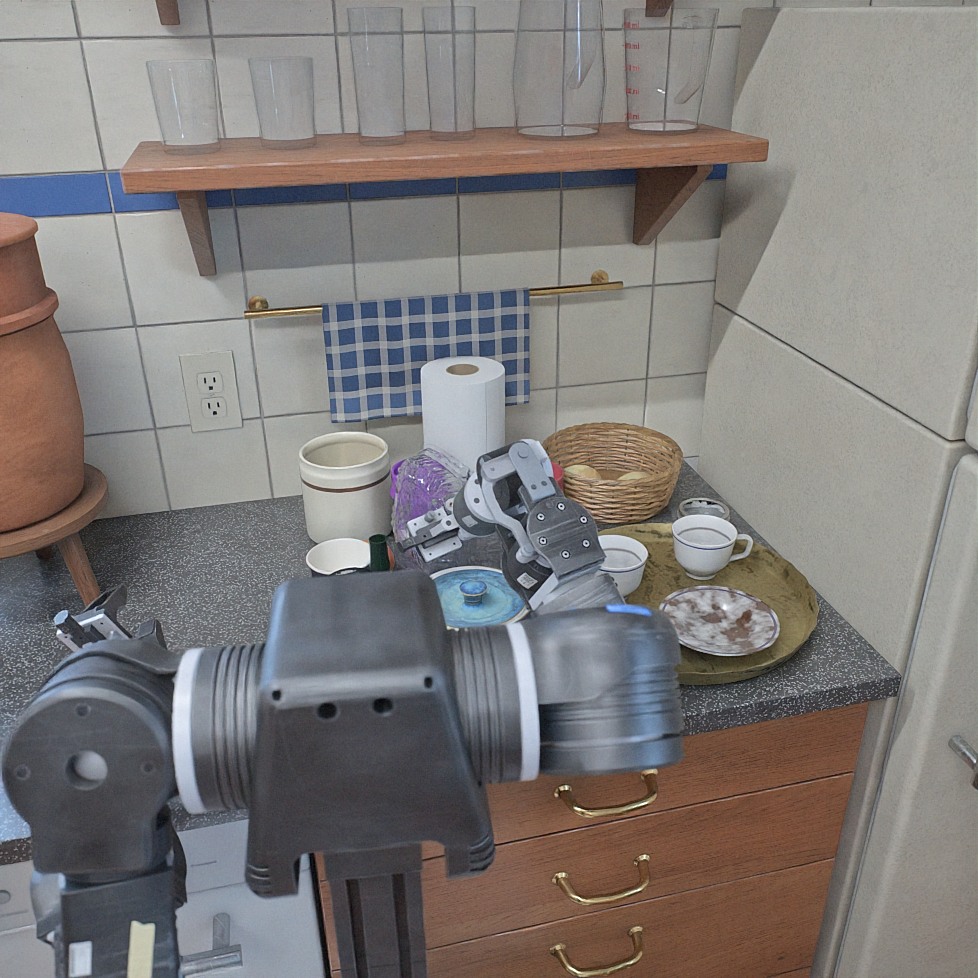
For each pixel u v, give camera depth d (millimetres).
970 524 948
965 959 1298
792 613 1144
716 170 1378
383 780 536
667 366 1503
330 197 1263
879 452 1079
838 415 1149
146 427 1342
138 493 1382
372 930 635
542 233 1356
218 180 993
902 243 997
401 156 1030
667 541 1299
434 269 1341
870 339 1070
